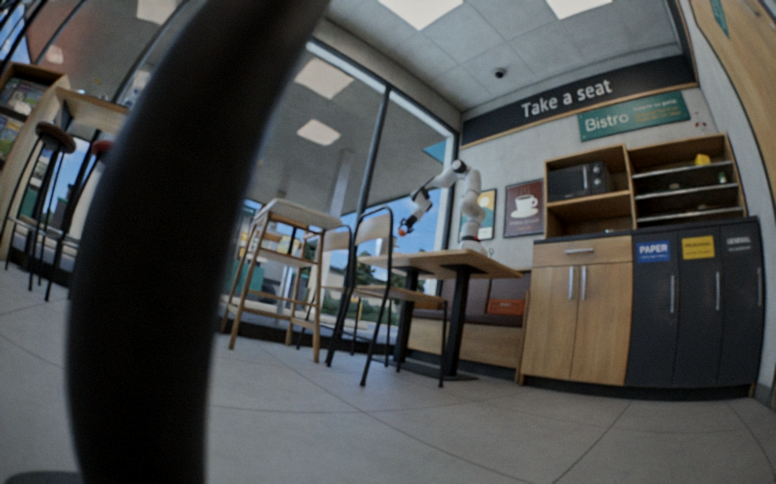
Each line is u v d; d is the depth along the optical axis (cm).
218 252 11.3
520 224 270.5
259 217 194.4
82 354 6.8
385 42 280.9
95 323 7.2
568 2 180.9
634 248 141.6
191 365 9.9
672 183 158.7
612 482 39.9
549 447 66.4
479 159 331.1
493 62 280.5
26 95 72.8
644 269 134.3
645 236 137.5
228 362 111.3
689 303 108.5
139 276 8.3
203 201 10.3
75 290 7.4
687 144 141.2
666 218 147.6
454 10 226.6
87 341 7.0
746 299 79.0
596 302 152.6
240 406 67.8
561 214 220.0
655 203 163.8
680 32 125.9
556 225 223.1
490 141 324.8
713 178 131.4
